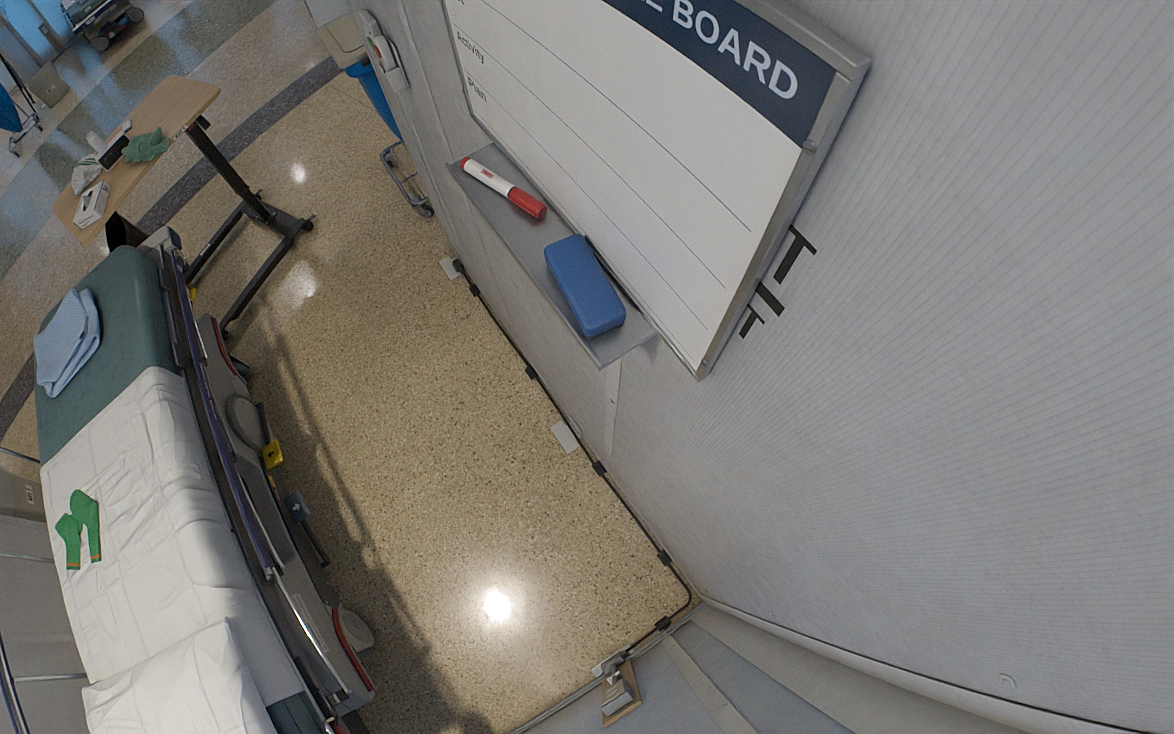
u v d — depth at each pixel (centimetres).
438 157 110.4
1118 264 11.0
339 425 181.4
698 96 24.1
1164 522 12.1
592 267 49.4
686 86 24.4
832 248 24.1
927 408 23.9
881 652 46.4
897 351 23.9
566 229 54.7
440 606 158.1
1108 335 12.5
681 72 23.9
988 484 21.9
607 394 96.7
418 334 195.0
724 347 42.1
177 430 108.3
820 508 42.6
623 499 171.7
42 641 110.8
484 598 159.4
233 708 72.5
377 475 174.6
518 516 169.7
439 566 163.2
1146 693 14.1
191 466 106.4
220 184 231.9
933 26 12.4
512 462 176.6
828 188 21.9
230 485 113.1
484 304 198.2
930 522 28.3
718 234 30.8
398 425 181.5
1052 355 15.2
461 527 168.2
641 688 113.3
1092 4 7.5
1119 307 11.6
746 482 56.6
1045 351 15.5
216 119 255.5
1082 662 18.6
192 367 130.5
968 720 32.3
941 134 14.9
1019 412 18.1
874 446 30.3
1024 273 14.8
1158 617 13.0
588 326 47.2
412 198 220.6
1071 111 10.0
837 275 25.0
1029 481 19.0
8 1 251.0
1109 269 11.4
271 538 139.6
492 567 163.3
